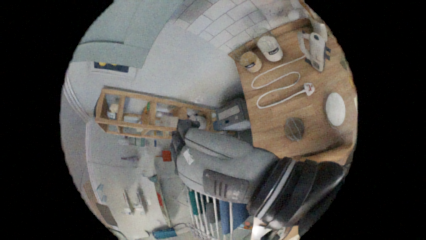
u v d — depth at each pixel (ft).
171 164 7.540
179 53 1.854
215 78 2.842
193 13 1.032
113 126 5.240
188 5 0.866
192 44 1.685
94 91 1.933
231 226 1.409
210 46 1.780
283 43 1.255
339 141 0.509
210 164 0.288
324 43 0.343
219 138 0.306
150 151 6.768
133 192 4.725
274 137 1.397
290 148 1.175
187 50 1.814
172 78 2.605
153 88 2.859
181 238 4.346
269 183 0.173
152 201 5.362
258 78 1.679
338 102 0.517
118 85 2.235
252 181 0.223
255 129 1.654
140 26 0.367
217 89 3.412
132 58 0.597
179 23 1.181
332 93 0.625
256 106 1.682
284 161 0.201
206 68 2.420
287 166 0.189
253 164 0.236
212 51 1.914
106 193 3.074
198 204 2.284
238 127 4.169
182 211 6.456
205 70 2.487
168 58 1.923
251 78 1.784
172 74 2.454
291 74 1.223
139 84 2.513
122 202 3.695
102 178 3.397
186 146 0.359
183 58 2.010
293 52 1.138
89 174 2.466
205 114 4.678
